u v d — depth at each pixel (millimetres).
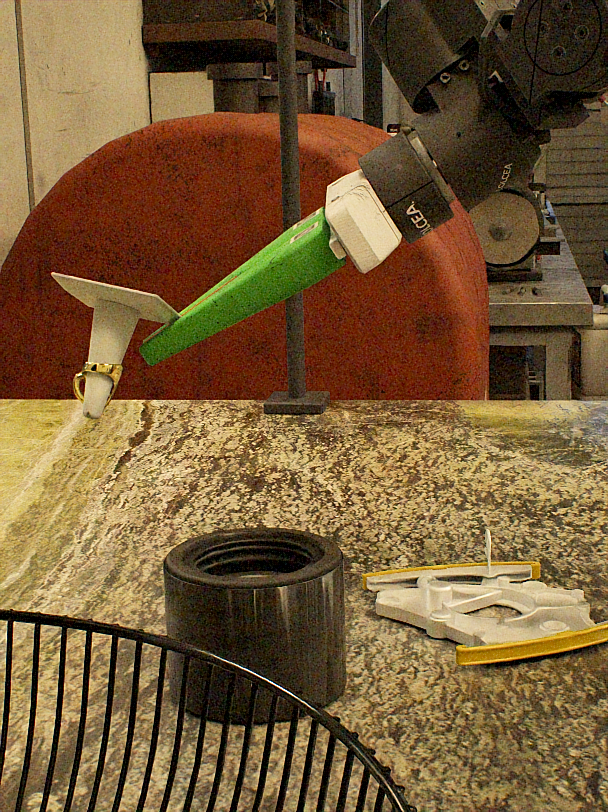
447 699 660
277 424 1272
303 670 638
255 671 420
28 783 588
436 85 711
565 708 646
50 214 1739
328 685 651
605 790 567
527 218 2685
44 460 1161
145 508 1006
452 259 1691
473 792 569
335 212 680
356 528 941
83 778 591
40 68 2139
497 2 710
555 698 658
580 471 1072
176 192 1706
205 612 630
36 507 1017
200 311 737
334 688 656
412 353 1702
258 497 1026
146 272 1735
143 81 2735
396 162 711
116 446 1203
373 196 703
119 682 692
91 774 595
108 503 1022
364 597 804
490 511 971
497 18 680
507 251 2706
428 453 1144
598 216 8780
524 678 682
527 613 745
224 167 1689
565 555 870
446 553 881
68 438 1240
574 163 8725
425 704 655
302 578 630
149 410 1351
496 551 882
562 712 642
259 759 604
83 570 869
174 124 1698
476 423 1251
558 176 8759
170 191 1707
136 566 874
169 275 1731
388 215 709
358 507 991
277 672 632
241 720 638
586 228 8809
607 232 8786
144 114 2743
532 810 552
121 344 736
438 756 602
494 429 1225
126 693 678
